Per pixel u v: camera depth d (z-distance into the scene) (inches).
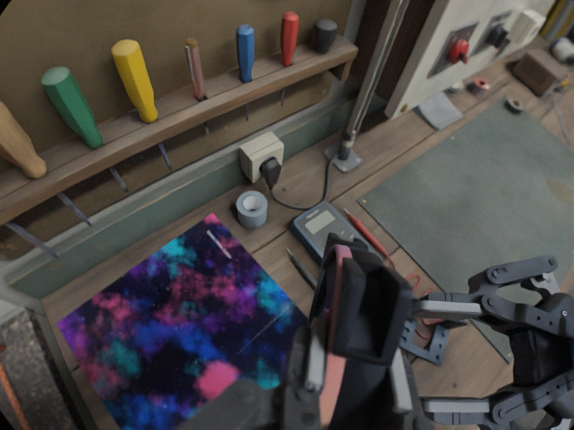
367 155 27.62
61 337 17.71
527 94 36.08
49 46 9.16
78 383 16.57
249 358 18.49
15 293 17.49
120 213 18.54
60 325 18.00
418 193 25.94
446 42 17.24
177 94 14.21
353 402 4.49
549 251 24.48
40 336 18.69
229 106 14.64
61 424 15.83
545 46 44.83
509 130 31.68
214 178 21.60
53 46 9.26
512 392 6.26
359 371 4.57
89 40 9.98
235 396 3.51
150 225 20.86
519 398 5.84
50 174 11.42
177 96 14.15
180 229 22.25
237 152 21.78
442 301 7.06
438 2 14.54
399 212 24.78
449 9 14.62
